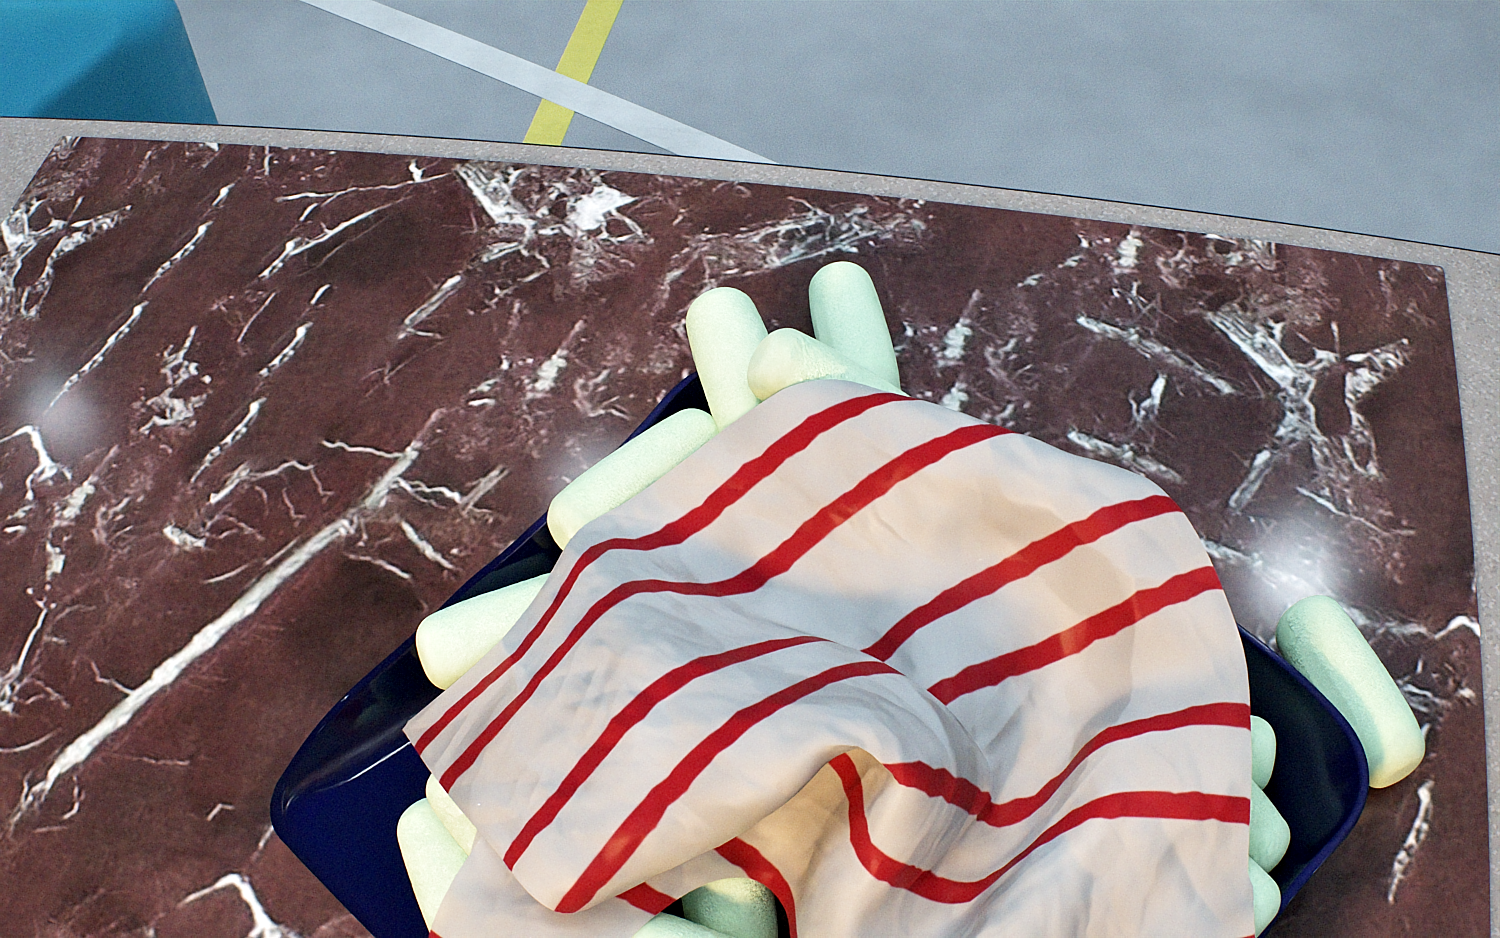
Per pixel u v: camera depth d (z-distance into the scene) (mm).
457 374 736
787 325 744
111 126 878
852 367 613
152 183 838
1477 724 595
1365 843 568
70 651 650
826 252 773
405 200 813
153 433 724
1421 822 571
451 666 586
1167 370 716
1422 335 723
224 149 851
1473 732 593
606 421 714
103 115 1306
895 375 691
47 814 601
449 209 807
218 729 624
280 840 592
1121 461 686
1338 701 577
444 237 794
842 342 694
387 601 660
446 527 682
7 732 626
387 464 705
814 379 603
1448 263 755
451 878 542
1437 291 740
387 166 831
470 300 765
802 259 770
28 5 1243
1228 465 681
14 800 605
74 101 1270
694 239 783
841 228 782
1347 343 721
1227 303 740
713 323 647
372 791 600
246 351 754
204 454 715
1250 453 685
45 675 643
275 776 610
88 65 1269
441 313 761
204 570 674
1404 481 671
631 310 755
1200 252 762
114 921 571
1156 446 690
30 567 679
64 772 613
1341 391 704
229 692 635
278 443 716
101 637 654
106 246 809
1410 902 551
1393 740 560
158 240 808
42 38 1247
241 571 673
